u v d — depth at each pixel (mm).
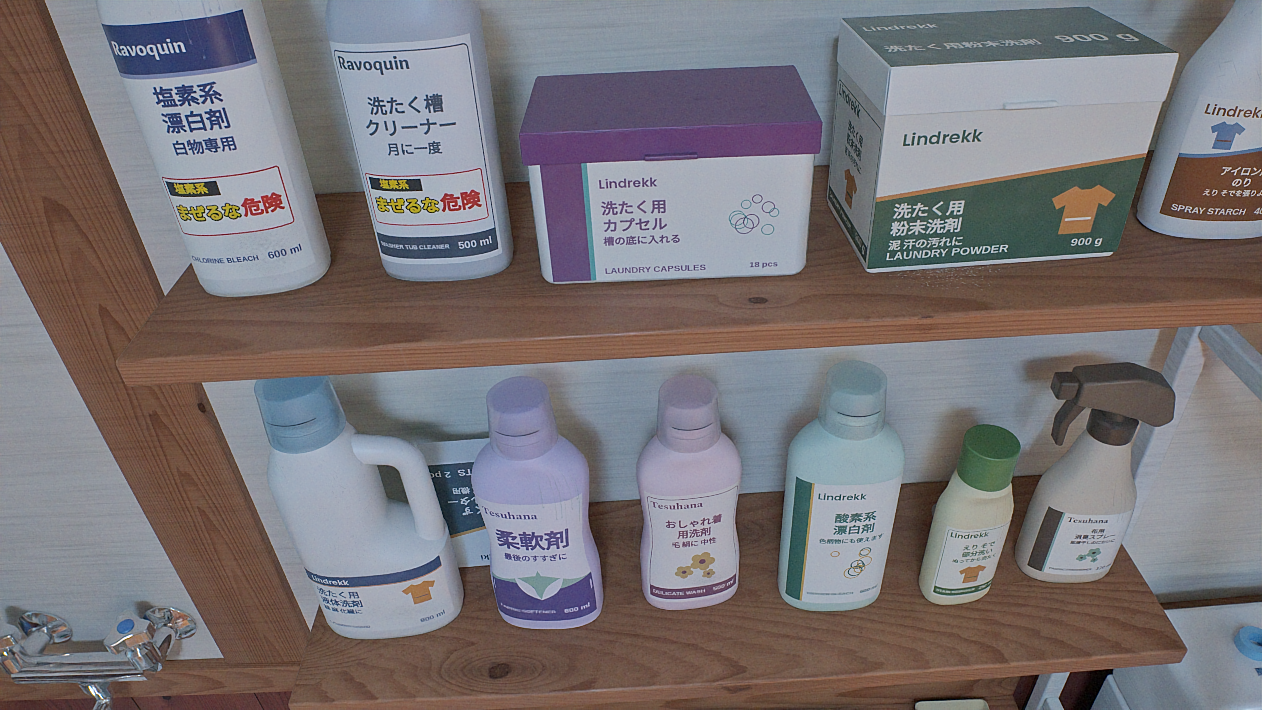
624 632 740
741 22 599
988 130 476
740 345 496
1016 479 866
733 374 783
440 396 786
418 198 503
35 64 584
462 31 455
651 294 519
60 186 639
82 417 786
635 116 484
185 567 894
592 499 870
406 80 462
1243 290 495
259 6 465
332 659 729
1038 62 454
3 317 719
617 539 827
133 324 714
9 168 628
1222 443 857
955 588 727
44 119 608
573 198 496
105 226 660
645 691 698
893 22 519
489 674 712
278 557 906
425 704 699
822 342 497
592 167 484
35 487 836
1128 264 524
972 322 493
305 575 924
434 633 747
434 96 468
